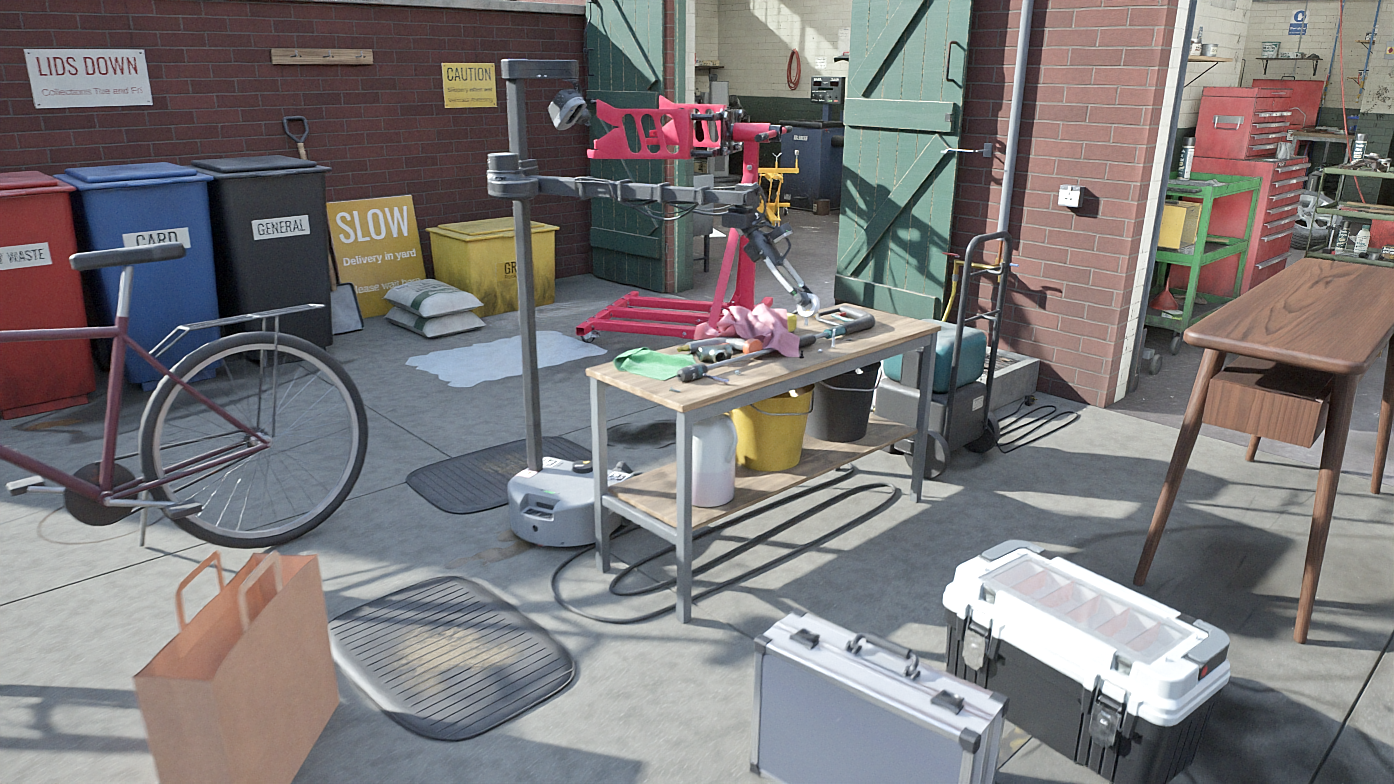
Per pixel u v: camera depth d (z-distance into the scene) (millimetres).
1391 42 8812
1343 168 5780
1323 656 2261
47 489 2392
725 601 2501
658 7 5386
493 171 2489
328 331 4579
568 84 6036
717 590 2554
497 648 2274
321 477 3237
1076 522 2954
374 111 5199
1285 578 2621
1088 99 3724
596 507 2580
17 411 3750
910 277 4474
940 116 4121
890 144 4402
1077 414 3880
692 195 2354
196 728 1576
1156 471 3340
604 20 5717
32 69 4059
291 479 3219
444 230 5380
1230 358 4704
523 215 2641
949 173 4175
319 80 4947
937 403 3207
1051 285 4025
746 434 2654
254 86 4730
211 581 2566
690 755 1931
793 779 1810
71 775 1840
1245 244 4955
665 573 2639
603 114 4241
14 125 4069
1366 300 2596
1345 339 2195
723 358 2491
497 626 2366
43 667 2177
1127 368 4054
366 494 3117
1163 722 1705
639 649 2289
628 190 2426
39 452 3420
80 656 2223
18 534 2808
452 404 3960
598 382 2445
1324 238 7654
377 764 1893
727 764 1906
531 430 2869
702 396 2241
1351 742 1960
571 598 2509
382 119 5243
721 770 1890
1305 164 5166
